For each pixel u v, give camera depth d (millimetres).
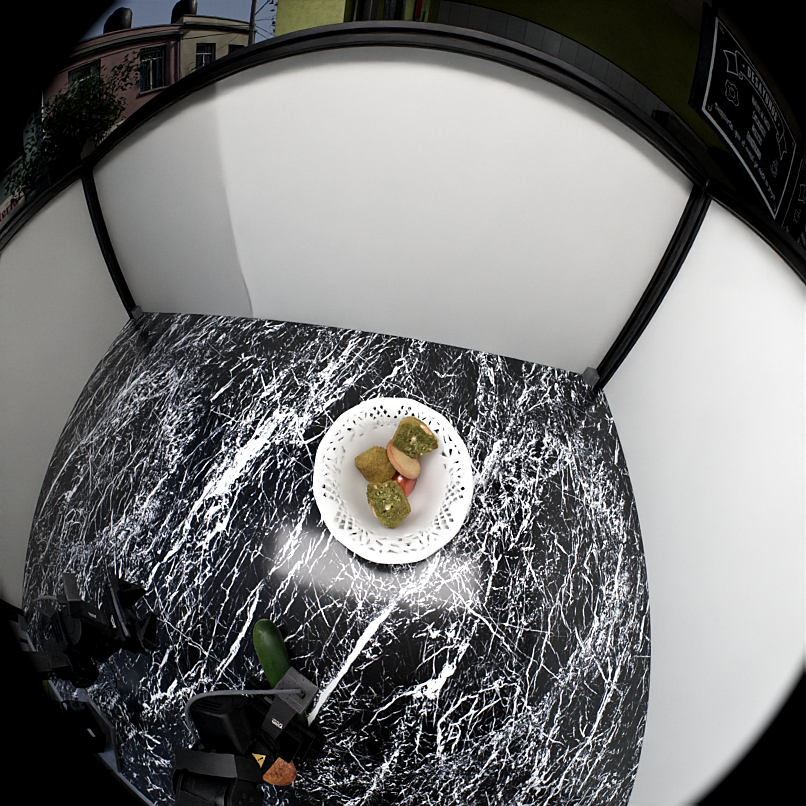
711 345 318
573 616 357
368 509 434
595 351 673
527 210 446
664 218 360
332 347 669
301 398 569
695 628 197
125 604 155
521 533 456
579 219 433
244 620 296
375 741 214
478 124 342
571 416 639
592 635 329
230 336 651
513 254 521
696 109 438
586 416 647
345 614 343
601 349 664
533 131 331
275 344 652
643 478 494
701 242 312
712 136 960
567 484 524
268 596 332
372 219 497
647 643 292
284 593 342
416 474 423
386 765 185
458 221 486
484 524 462
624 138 280
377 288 619
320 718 226
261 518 407
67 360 336
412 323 686
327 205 474
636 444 543
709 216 268
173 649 209
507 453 556
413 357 683
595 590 385
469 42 212
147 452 409
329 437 413
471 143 370
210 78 200
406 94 312
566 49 1171
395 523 391
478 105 315
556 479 529
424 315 665
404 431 414
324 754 182
